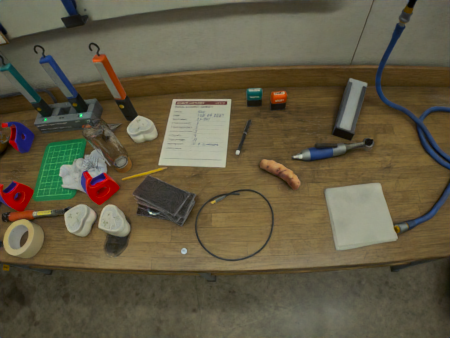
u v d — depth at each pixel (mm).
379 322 1346
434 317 1314
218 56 872
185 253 725
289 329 1387
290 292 1478
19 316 1515
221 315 1455
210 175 831
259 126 898
